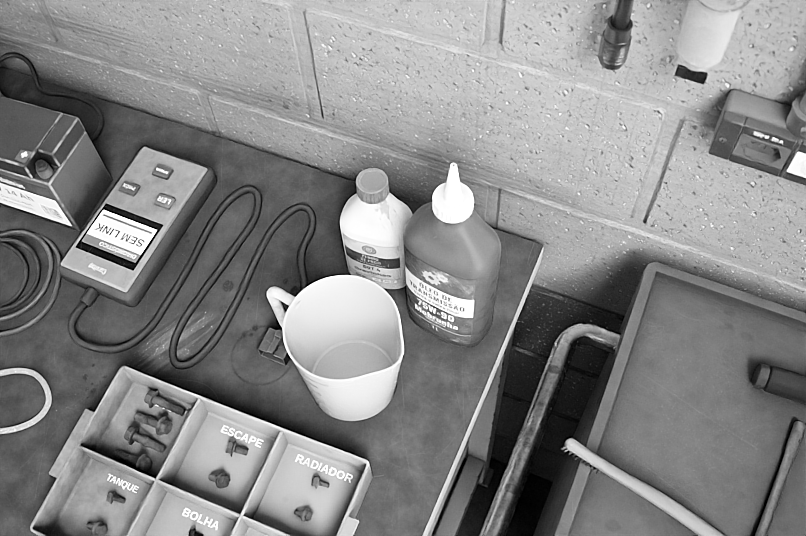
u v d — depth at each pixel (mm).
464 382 922
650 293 890
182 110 1122
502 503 841
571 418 1447
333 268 1004
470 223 777
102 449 898
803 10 606
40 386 944
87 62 1121
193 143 1114
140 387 934
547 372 913
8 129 974
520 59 788
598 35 718
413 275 857
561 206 952
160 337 969
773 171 704
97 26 1035
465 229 775
